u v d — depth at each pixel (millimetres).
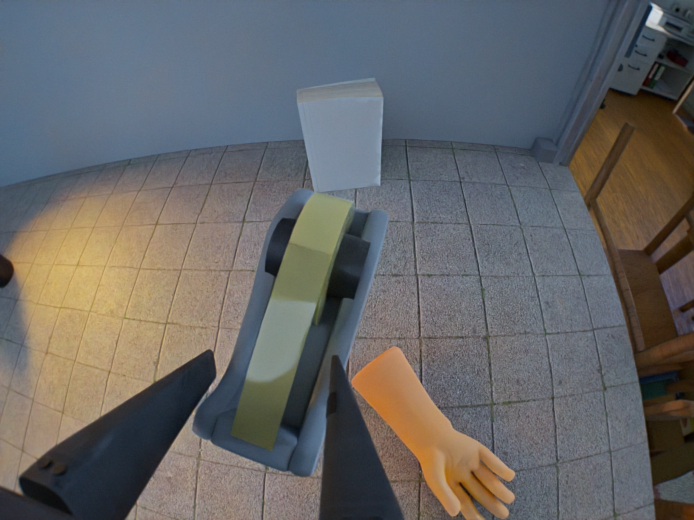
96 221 535
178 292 444
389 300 424
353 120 409
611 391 330
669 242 1317
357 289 155
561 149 512
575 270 429
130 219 528
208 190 548
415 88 488
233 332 410
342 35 412
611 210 1447
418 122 551
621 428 301
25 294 454
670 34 1507
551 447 307
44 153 579
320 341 168
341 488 60
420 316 411
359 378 332
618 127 1870
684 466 457
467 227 478
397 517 52
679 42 1906
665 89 2149
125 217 532
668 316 605
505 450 314
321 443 127
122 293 447
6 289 462
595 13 309
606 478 271
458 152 566
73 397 355
